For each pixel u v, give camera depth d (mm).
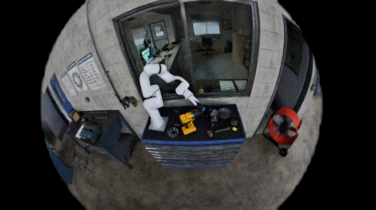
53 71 1104
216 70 3902
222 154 1033
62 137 2497
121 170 1724
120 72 1169
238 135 919
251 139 1804
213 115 964
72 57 979
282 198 658
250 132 1726
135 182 1545
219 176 1469
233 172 1459
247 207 927
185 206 1188
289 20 404
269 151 1512
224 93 1277
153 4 675
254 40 794
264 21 601
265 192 997
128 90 1350
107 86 1331
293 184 720
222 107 1206
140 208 1171
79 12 482
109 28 792
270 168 1277
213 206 1115
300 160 1013
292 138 1220
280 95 1774
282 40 655
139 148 2075
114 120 1522
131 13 743
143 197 1334
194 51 5827
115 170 1721
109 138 1422
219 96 1308
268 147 1575
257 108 1332
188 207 1169
